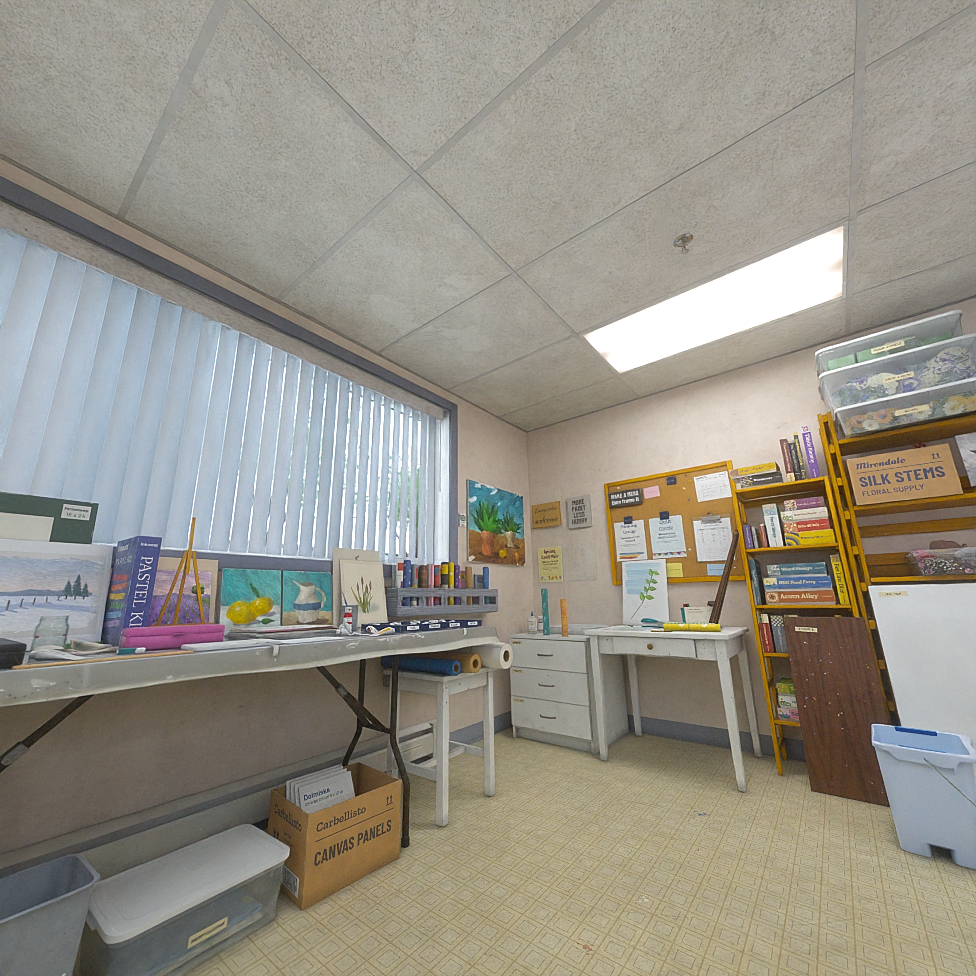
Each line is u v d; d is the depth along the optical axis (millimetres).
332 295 2085
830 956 1041
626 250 1843
